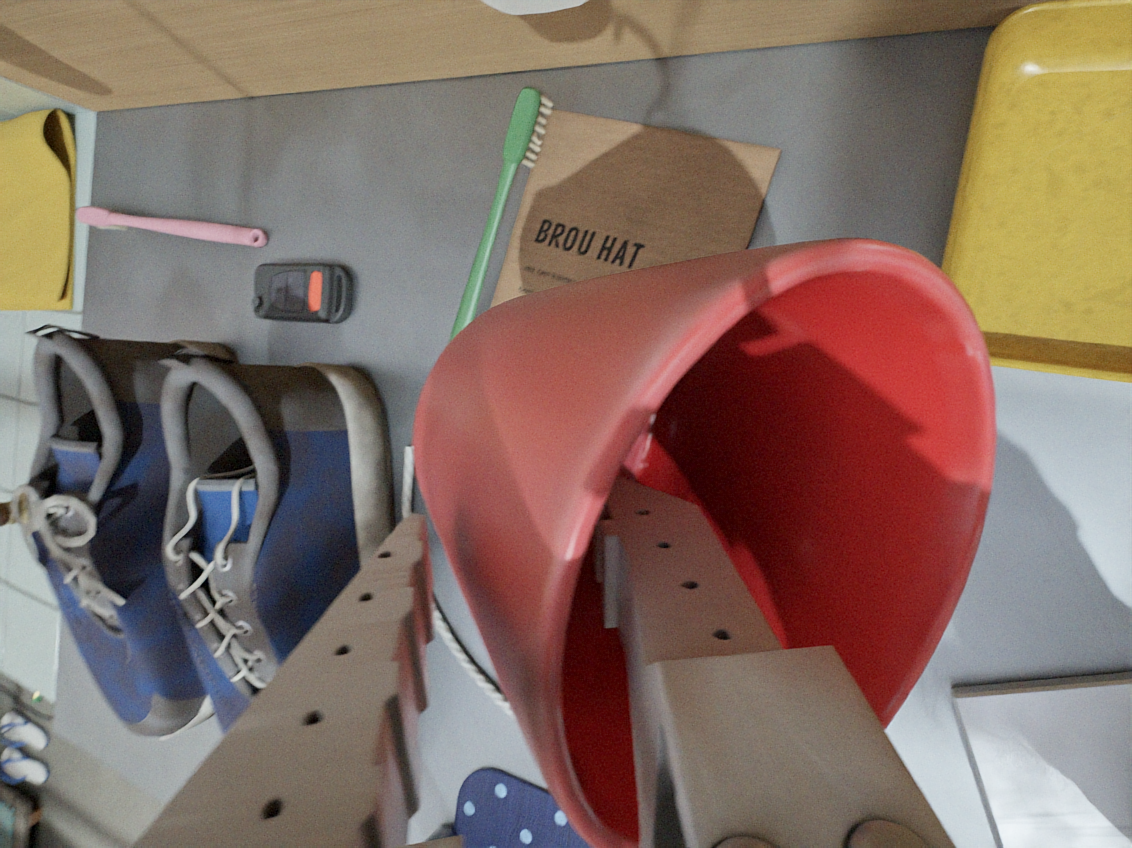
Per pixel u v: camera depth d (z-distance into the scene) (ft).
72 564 1.184
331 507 1.131
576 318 0.338
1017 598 0.828
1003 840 0.812
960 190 0.767
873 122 0.895
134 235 1.623
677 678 0.186
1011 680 0.832
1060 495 0.808
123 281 1.645
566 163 1.087
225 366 1.048
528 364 0.339
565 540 0.242
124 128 1.637
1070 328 0.794
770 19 0.878
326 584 1.109
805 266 0.271
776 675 0.186
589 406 0.260
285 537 1.040
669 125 1.021
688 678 0.185
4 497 2.033
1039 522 0.818
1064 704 0.784
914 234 0.875
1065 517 0.806
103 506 1.203
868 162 0.899
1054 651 0.812
